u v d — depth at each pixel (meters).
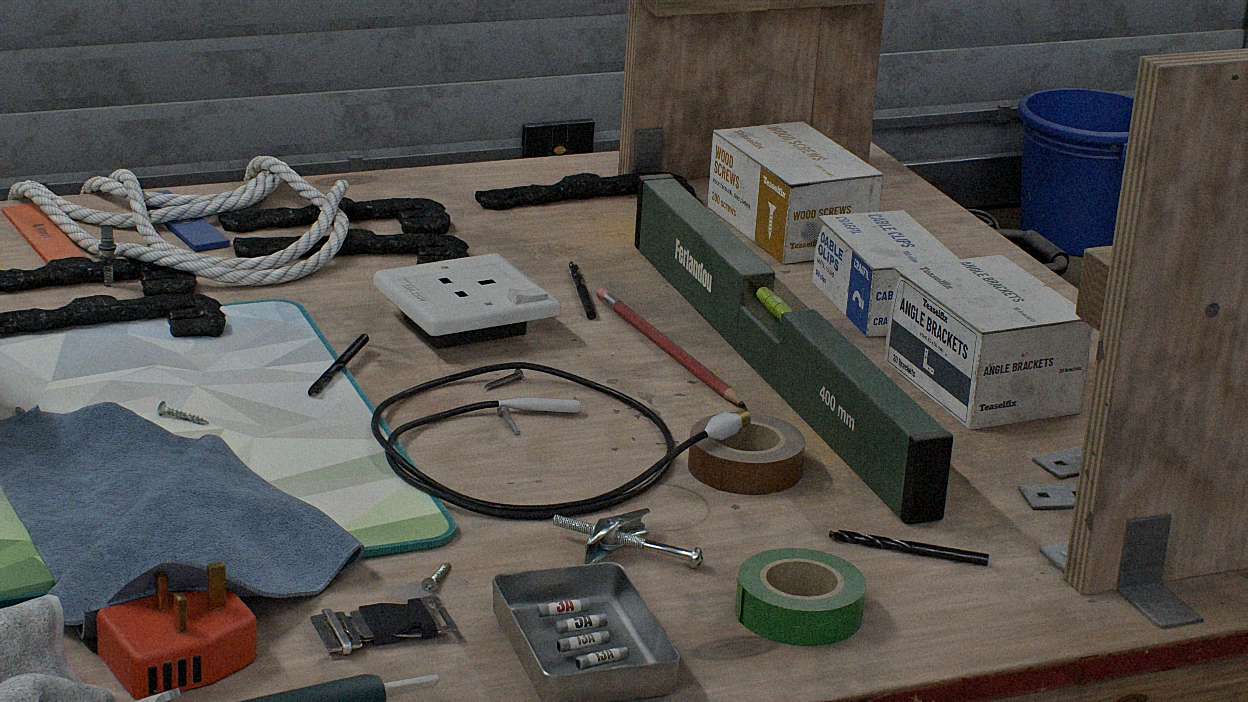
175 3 3.432
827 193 1.631
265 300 1.523
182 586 1.161
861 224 1.585
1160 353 1.211
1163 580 1.272
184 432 1.353
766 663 1.177
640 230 1.638
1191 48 4.103
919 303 1.458
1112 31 4.042
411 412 1.403
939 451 1.300
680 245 1.573
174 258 1.541
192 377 1.417
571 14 3.668
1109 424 1.217
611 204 1.721
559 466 1.352
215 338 1.468
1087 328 1.429
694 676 1.163
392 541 1.255
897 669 1.179
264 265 1.570
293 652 1.162
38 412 1.340
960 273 1.478
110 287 1.539
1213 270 1.203
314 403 1.395
